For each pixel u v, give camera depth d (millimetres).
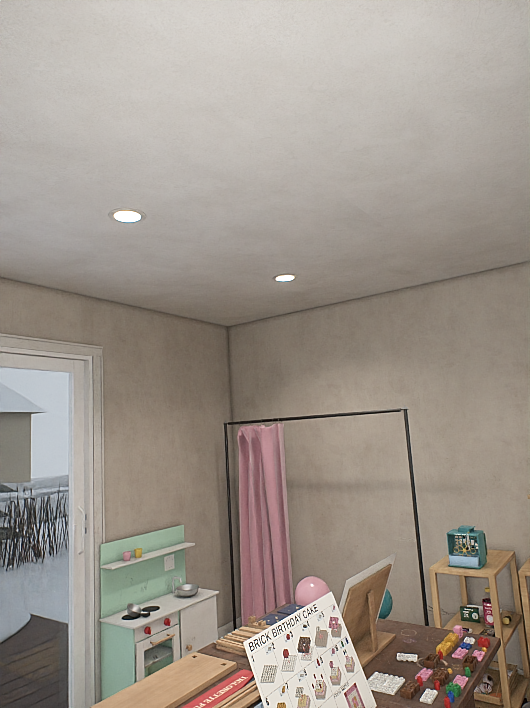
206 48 1258
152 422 3564
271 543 3646
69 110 1460
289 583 3429
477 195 2151
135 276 2936
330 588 3620
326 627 1408
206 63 1308
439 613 2659
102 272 2836
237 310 3851
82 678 2915
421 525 3297
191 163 1775
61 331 3083
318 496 3742
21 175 1789
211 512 3918
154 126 1556
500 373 3110
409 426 3402
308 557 3743
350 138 1680
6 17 1135
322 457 3753
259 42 1249
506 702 2442
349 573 3549
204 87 1397
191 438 3852
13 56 1248
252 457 3740
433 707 1396
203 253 2636
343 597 1624
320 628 1387
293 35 1233
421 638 1858
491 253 2894
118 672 2880
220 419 4151
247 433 3707
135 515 3338
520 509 2980
